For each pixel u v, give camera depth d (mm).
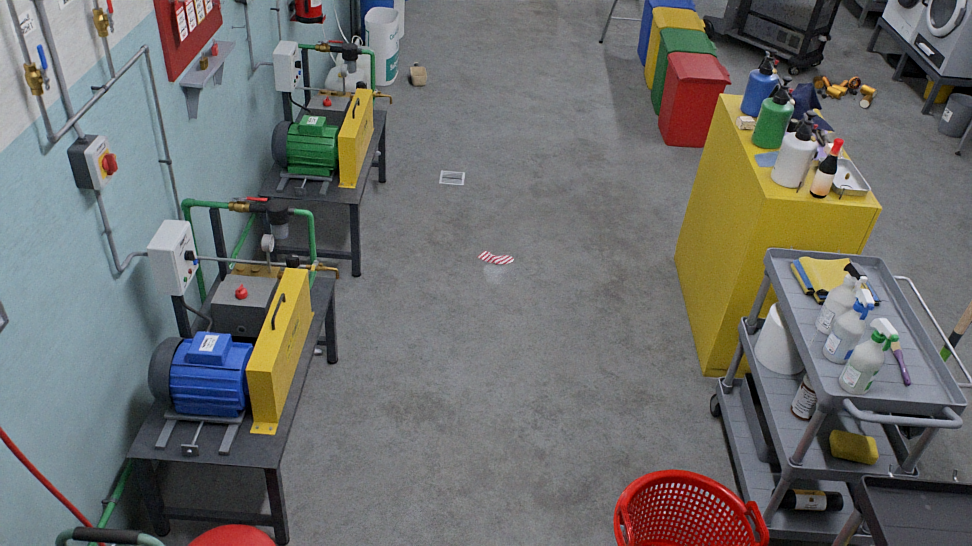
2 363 1891
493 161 4894
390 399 3276
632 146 5195
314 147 3616
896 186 5055
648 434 3239
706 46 5323
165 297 2862
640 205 4627
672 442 3215
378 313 3693
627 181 4833
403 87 5618
